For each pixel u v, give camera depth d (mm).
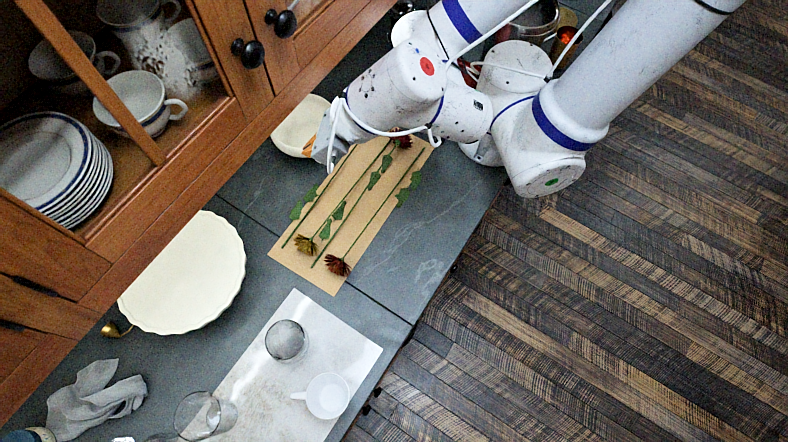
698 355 1869
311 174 1175
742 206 2181
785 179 2252
